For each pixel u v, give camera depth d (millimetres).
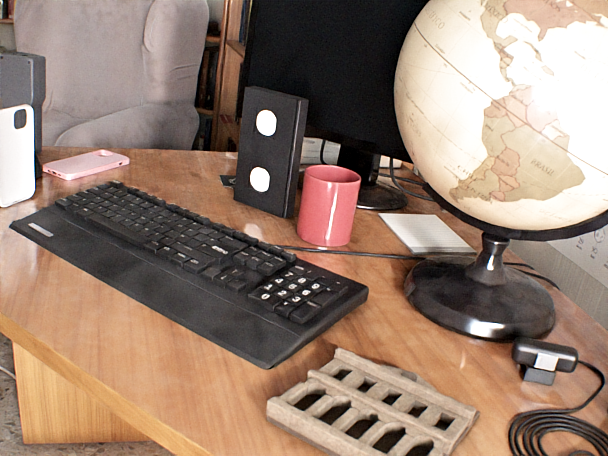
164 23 2061
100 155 1188
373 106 1083
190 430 535
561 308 834
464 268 814
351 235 980
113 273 762
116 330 661
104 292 729
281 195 999
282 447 531
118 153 1212
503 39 584
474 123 610
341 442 514
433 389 602
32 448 1416
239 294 736
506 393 640
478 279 787
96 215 869
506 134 596
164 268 774
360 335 715
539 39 571
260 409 574
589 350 738
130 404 560
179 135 2219
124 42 2264
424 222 1059
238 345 658
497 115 594
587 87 565
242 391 596
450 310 746
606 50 565
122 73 2287
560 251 1082
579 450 556
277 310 705
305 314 696
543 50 569
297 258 825
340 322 736
